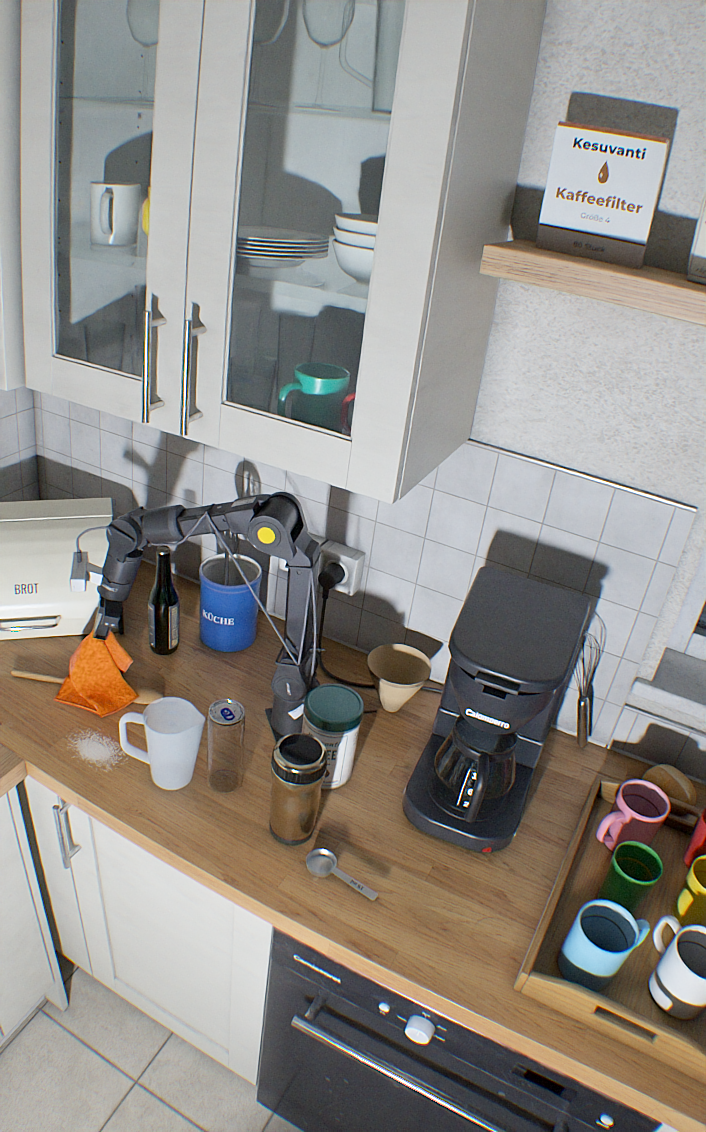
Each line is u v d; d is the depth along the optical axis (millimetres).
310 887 1006
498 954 932
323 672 1445
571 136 891
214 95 870
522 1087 911
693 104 893
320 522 1447
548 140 1003
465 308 999
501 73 845
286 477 1446
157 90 904
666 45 879
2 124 1016
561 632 1046
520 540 1260
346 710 1137
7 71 987
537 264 894
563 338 1107
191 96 885
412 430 952
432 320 892
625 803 1062
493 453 1225
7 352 1187
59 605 1416
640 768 1281
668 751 1267
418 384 918
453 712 1227
